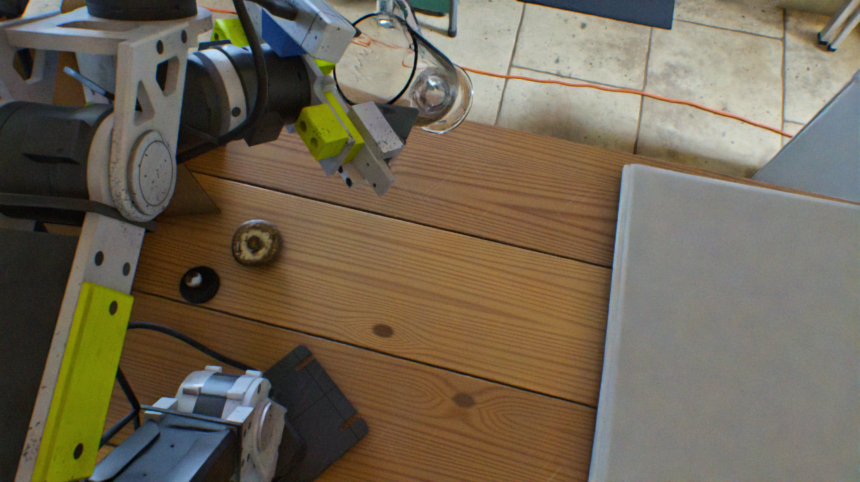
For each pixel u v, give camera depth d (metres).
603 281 0.731
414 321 0.712
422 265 0.740
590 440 0.658
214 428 0.460
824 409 0.638
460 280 0.732
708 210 0.732
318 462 0.640
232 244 0.715
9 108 0.271
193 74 0.352
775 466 0.616
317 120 0.387
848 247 0.712
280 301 0.722
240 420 0.464
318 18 0.351
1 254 0.259
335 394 0.668
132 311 0.718
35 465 0.234
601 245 0.750
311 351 0.698
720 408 0.639
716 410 0.638
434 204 0.774
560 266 0.739
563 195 0.778
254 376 0.533
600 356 0.695
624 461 0.618
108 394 0.273
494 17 1.905
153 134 0.280
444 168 0.795
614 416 0.636
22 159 0.260
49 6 1.928
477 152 0.805
